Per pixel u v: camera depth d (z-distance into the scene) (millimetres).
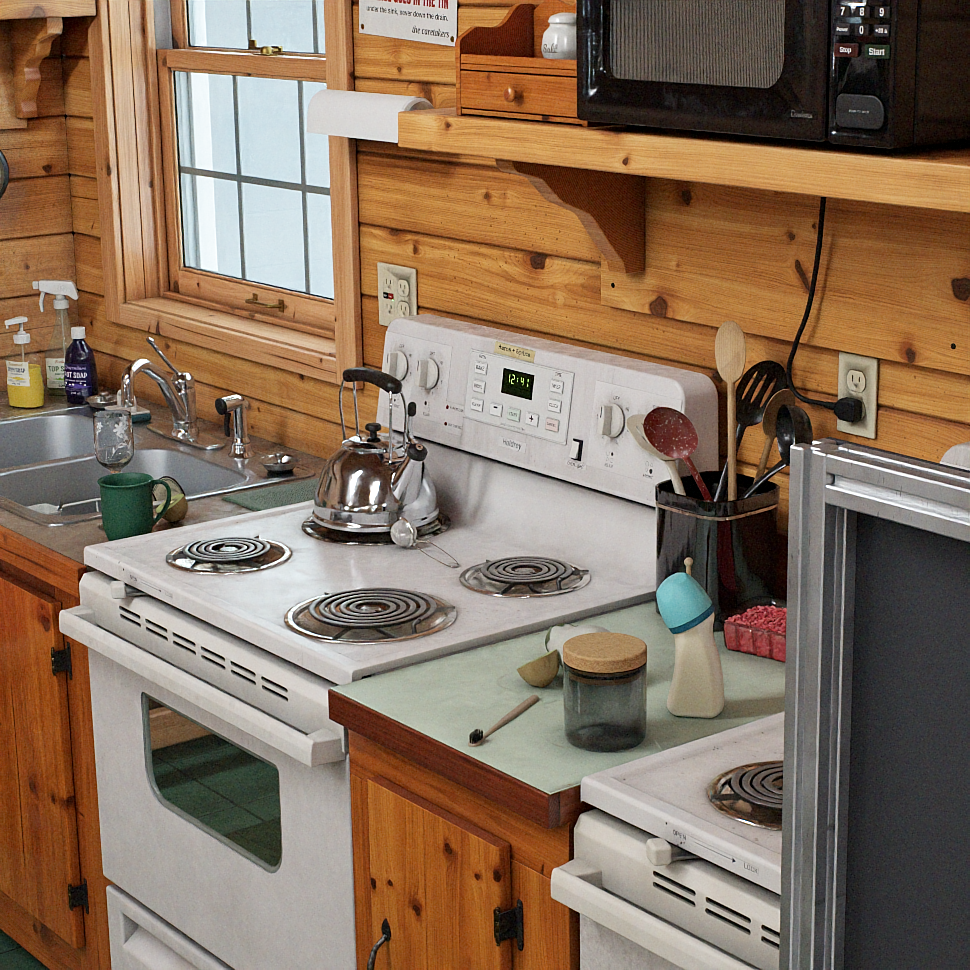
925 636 1642
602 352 3232
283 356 4025
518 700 2647
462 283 3559
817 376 2931
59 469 3991
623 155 2643
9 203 4586
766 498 2891
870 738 1710
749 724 2519
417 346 3512
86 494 4034
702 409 3034
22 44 4449
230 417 3980
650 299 3152
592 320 3301
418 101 3432
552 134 2747
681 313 3103
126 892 3427
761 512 2892
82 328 4479
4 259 4604
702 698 2565
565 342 3365
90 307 4686
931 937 1691
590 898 2297
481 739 2511
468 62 2893
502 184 3425
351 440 3373
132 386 3949
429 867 2595
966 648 1610
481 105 2883
